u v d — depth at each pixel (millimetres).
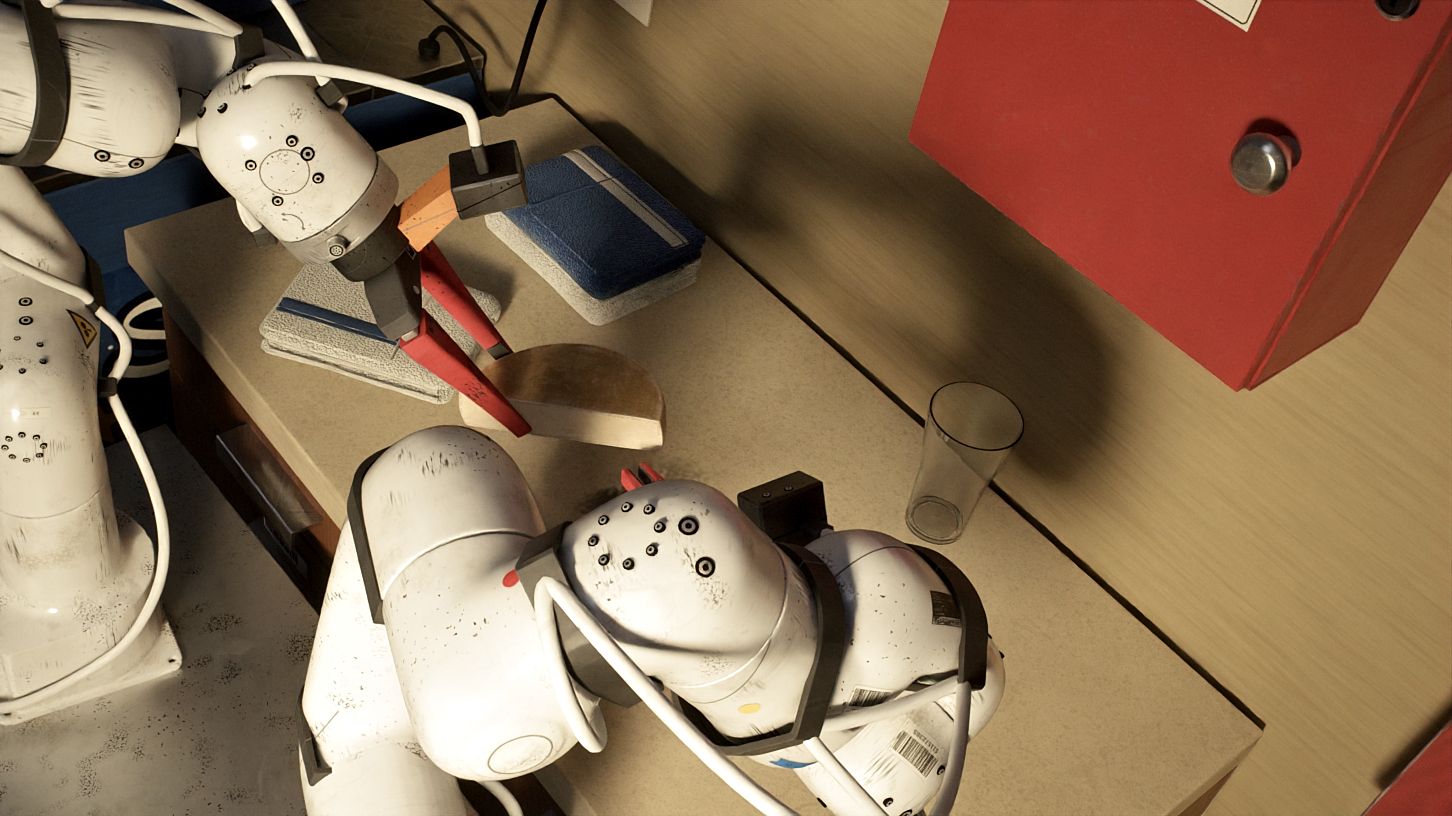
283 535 1266
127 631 1096
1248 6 795
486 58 1656
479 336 1040
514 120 1520
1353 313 940
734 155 1387
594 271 1290
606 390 1013
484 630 621
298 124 852
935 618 720
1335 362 988
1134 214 900
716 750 585
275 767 1097
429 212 920
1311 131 794
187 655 1150
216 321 1255
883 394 1325
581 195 1358
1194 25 824
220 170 856
